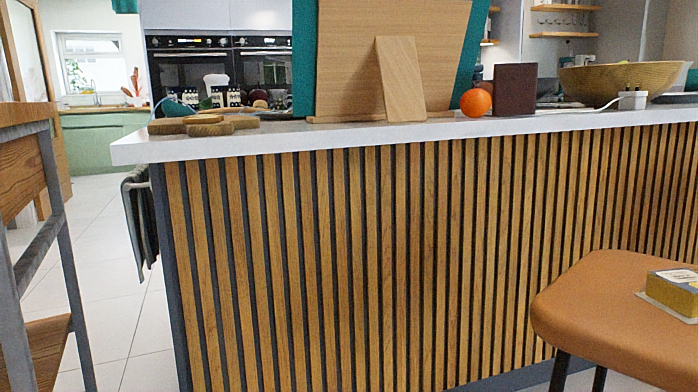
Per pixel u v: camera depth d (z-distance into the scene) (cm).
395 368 120.7
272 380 107.2
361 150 104.3
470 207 117.0
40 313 201.4
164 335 178.5
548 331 60.3
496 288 126.3
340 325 110.6
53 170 94.9
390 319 115.4
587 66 101.7
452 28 81.6
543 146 121.3
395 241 111.9
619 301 64.0
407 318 118.7
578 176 128.8
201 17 302.3
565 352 63.5
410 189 109.7
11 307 55.7
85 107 601.1
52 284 233.3
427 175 110.4
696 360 50.1
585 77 103.2
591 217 133.2
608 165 132.5
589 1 485.0
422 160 110.4
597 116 86.5
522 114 84.1
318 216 103.1
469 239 119.0
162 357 163.2
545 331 60.9
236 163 93.7
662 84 98.5
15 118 63.0
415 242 113.2
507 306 128.8
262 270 100.6
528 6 459.5
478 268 122.1
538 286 132.6
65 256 99.0
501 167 118.6
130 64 618.1
